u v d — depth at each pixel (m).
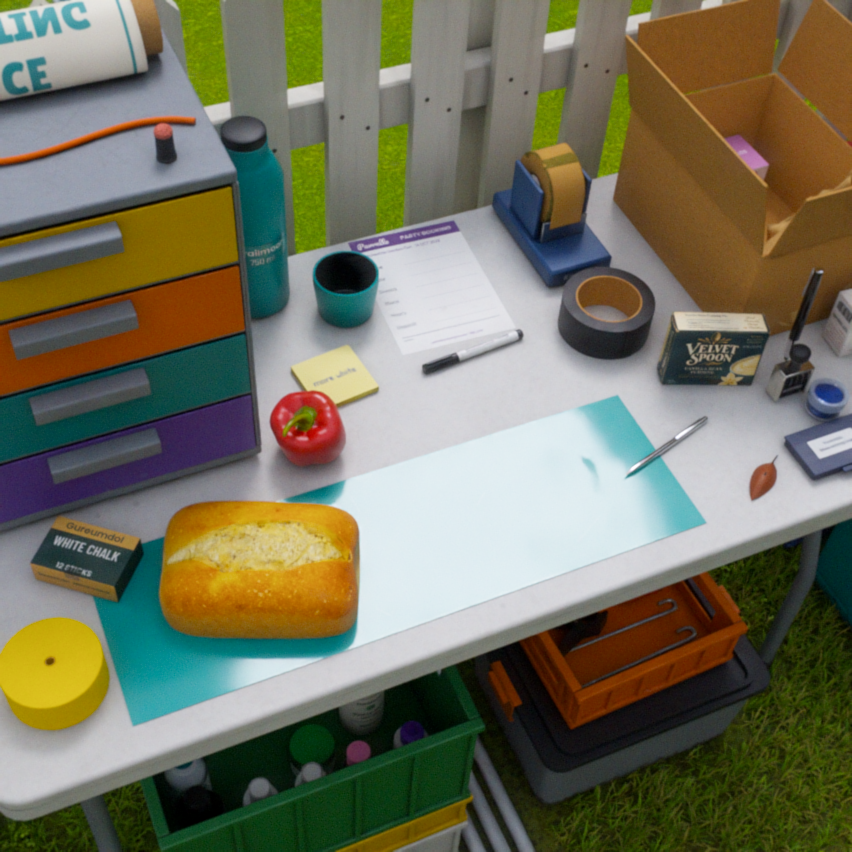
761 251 1.390
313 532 1.234
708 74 1.593
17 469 1.224
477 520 1.330
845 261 1.475
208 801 1.441
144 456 1.258
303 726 1.642
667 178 1.539
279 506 1.254
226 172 1.065
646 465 1.389
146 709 1.172
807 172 1.626
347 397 1.425
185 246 1.103
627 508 1.349
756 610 2.095
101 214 1.170
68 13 1.100
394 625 1.243
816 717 1.978
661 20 1.520
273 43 1.444
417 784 1.542
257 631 1.212
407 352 1.486
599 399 1.451
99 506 1.322
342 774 1.442
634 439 1.413
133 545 1.254
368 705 1.631
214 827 1.395
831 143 1.565
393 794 1.550
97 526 1.268
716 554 1.324
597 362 1.489
